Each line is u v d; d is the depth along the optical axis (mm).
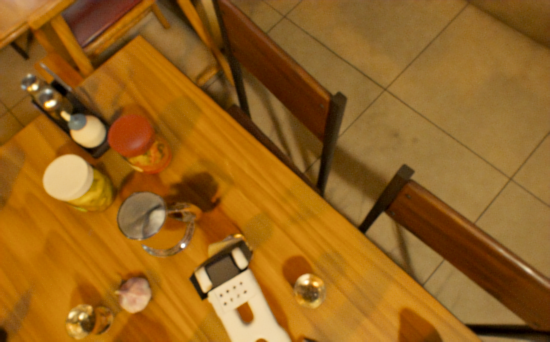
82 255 726
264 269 689
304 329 651
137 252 719
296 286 629
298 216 717
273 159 760
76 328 642
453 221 571
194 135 792
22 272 724
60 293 705
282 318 660
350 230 700
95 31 1113
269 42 696
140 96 833
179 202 745
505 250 544
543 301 562
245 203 734
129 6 1137
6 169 800
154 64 858
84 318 653
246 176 752
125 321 679
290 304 666
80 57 1064
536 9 1529
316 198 725
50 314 694
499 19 1667
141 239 602
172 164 774
